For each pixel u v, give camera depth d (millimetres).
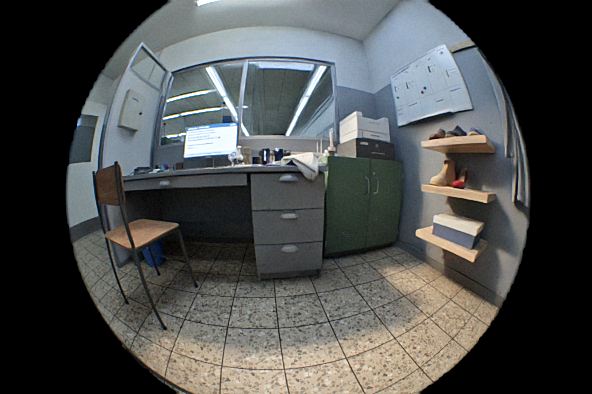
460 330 253
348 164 1225
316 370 356
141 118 1003
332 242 1283
